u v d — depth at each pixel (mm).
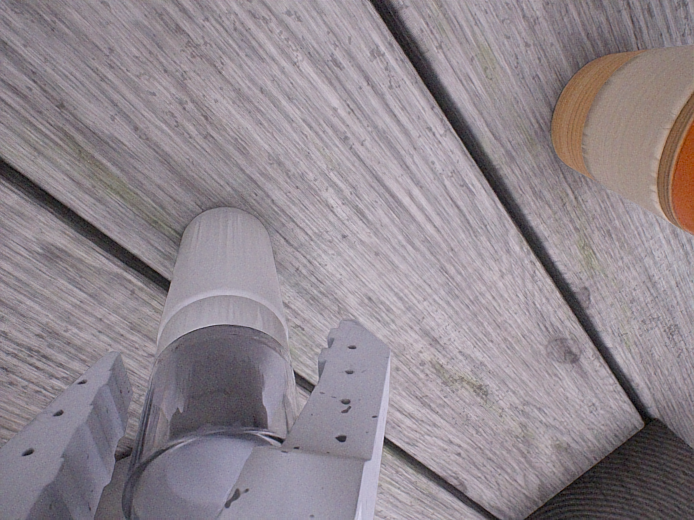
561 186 233
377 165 202
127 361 216
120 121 168
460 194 220
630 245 266
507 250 244
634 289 284
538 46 196
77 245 185
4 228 175
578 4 192
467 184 219
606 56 200
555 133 212
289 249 210
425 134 201
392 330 249
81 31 153
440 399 286
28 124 161
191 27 160
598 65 195
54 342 202
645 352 318
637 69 172
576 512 359
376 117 192
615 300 285
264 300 133
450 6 179
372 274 229
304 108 183
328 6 168
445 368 274
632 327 301
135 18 155
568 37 198
